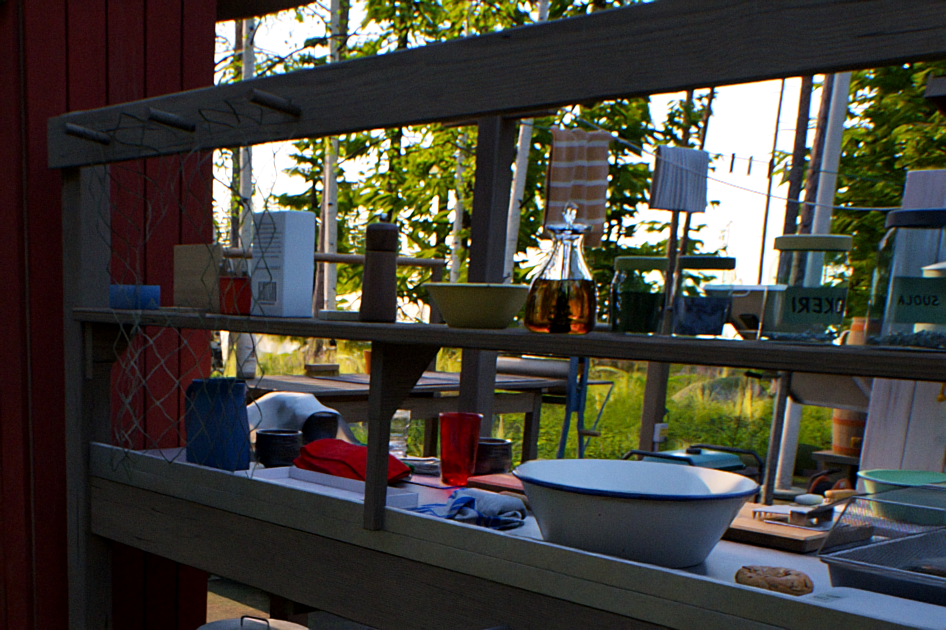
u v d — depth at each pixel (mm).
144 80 2431
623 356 1331
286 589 1934
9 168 2338
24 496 2497
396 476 2108
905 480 3014
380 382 1670
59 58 2303
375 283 1690
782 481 7642
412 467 2180
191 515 2120
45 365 2434
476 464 2195
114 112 2049
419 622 1702
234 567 2040
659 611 1383
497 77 1403
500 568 1565
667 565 1525
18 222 2351
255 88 1748
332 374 5208
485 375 3546
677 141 26628
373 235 1677
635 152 27563
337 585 1832
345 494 2013
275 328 1803
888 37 1061
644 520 1477
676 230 34516
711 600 1328
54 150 2225
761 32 1150
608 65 1285
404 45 27798
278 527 1927
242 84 1770
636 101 27970
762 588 1380
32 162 2318
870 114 21435
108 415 2379
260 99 1634
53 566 2555
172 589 2762
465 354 3559
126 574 2674
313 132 1665
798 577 1384
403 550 1704
